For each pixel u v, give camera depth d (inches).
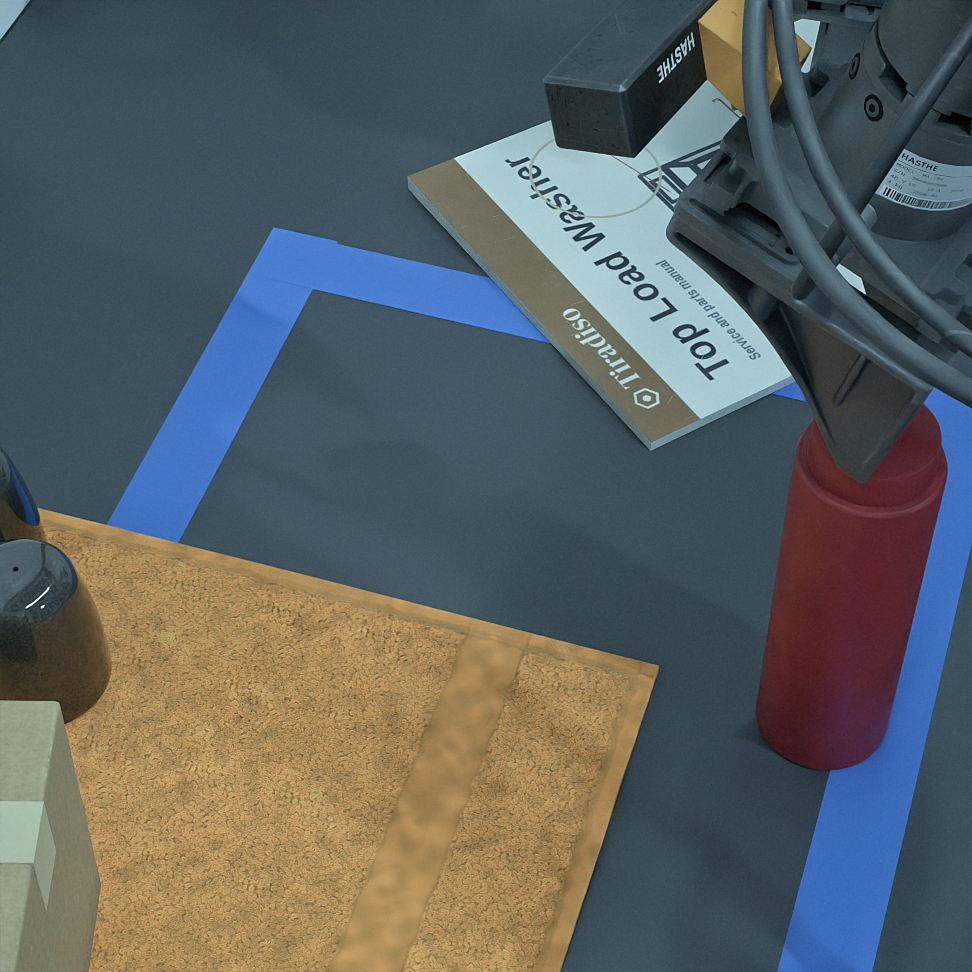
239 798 35.51
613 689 36.97
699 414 41.00
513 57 48.34
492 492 40.03
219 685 36.98
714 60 28.30
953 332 22.25
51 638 35.05
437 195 44.86
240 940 33.82
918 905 34.46
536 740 36.28
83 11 49.33
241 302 43.22
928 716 36.82
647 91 27.33
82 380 41.82
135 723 36.46
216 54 48.35
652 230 44.29
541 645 37.57
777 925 34.22
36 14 49.25
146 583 38.39
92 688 36.32
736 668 37.46
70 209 44.99
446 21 49.17
